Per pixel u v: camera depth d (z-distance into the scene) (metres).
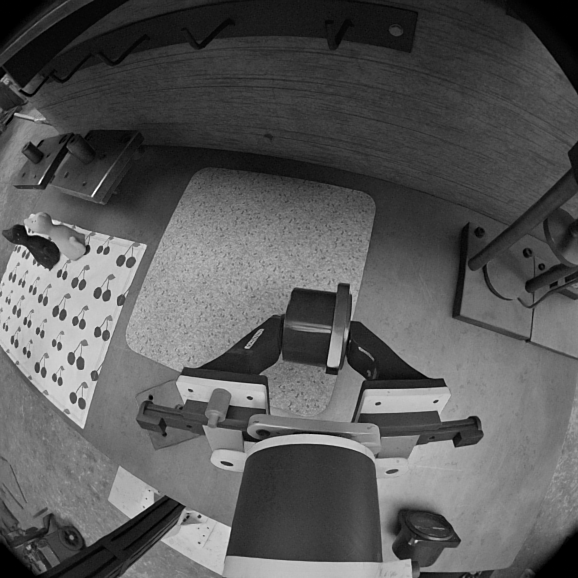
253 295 0.313
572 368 0.235
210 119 0.325
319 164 0.356
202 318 0.313
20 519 0.942
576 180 0.101
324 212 0.333
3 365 1.295
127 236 0.365
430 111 0.210
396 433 0.111
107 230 0.375
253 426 0.100
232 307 0.312
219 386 0.117
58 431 1.126
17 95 2.514
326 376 0.280
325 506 0.067
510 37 0.101
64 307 0.347
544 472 0.203
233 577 0.052
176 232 0.351
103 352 0.318
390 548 0.213
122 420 0.291
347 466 0.081
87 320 0.335
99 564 0.226
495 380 0.254
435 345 0.276
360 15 0.141
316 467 0.079
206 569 0.858
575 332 0.237
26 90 0.278
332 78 0.217
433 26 0.128
